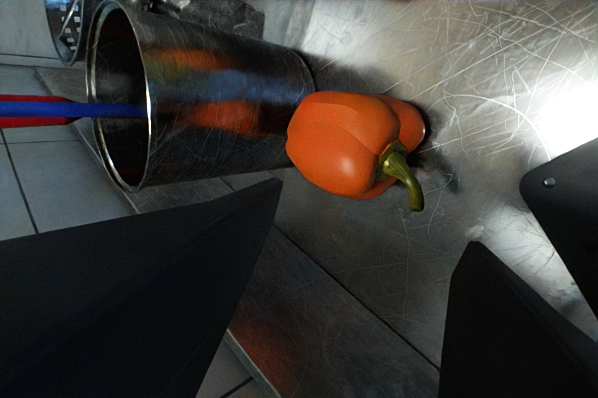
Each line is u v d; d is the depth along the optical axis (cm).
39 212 28.1
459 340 6.7
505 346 5.3
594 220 15.5
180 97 18.2
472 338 6.3
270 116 23.6
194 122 19.3
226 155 22.8
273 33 29.4
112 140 25.7
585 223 15.8
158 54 17.2
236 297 7.1
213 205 5.4
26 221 26.7
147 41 17.0
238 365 21.7
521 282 5.8
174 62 17.9
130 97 26.5
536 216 17.3
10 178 30.8
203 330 5.6
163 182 22.0
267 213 7.3
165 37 17.9
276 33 29.1
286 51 26.2
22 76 54.7
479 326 6.1
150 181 20.8
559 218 16.5
